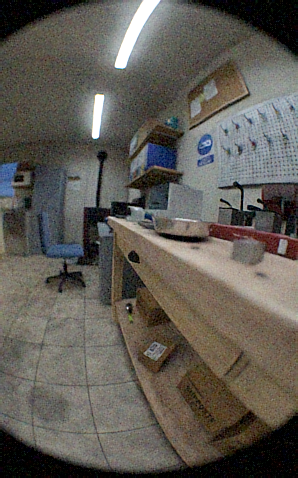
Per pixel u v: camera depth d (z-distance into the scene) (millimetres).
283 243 179
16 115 1207
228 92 553
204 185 978
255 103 417
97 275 2028
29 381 363
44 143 2458
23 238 2183
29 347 620
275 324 53
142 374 464
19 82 589
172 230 278
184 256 173
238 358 117
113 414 324
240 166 642
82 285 1634
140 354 527
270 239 212
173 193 723
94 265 2387
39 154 2479
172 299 283
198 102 872
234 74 422
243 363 108
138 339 701
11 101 846
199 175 1025
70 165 2775
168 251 202
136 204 1927
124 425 258
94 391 459
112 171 3091
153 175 1410
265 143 453
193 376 322
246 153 585
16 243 2143
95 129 2095
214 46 331
